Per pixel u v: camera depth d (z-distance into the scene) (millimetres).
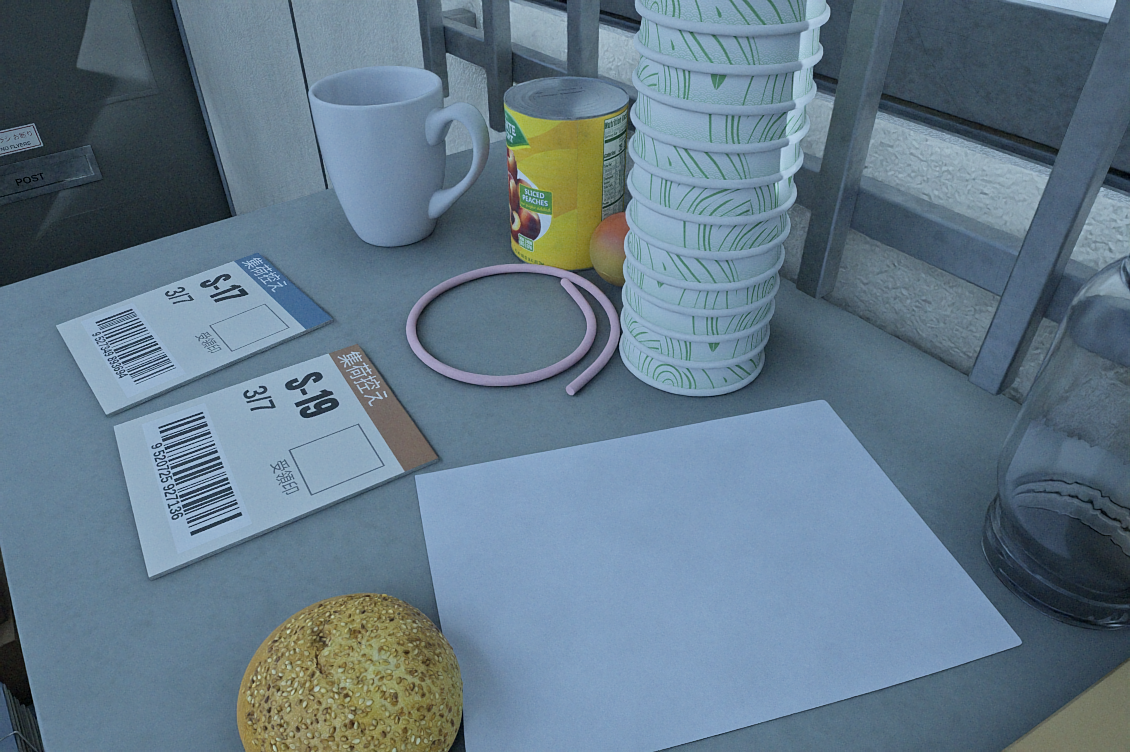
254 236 533
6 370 413
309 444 362
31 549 315
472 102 740
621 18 572
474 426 375
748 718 256
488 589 299
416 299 466
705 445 362
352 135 454
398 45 819
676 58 295
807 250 401
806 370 407
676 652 276
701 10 281
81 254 1723
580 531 321
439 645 251
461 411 383
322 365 411
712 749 248
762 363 406
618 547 314
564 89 465
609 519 326
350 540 319
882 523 323
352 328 442
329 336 436
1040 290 309
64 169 1615
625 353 414
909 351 420
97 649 278
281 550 315
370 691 228
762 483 342
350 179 476
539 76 559
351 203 492
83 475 349
